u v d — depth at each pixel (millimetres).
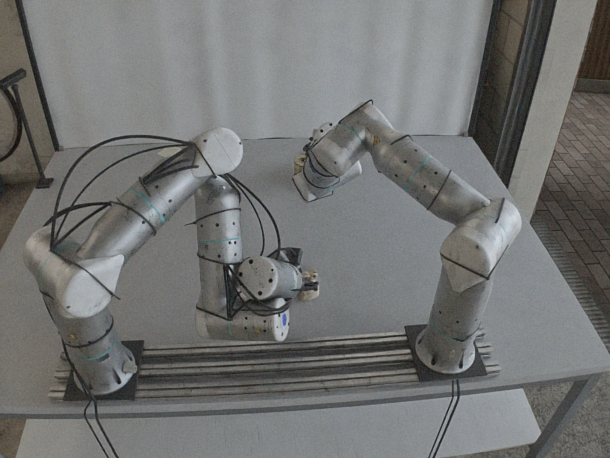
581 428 1973
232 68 2027
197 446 1676
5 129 3033
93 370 1153
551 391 2122
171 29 1896
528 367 1320
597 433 1951
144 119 2129
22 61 2770
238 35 1942
